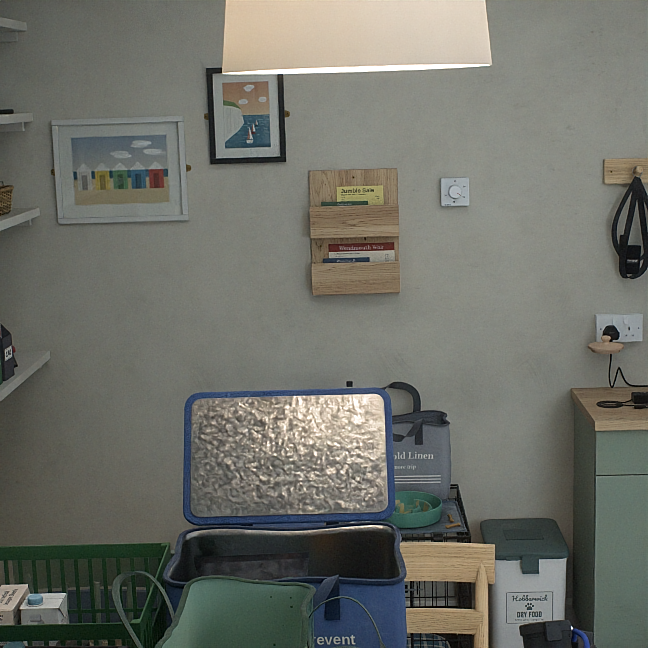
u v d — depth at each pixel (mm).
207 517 2293
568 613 4140
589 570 3792
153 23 3836
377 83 3851
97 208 3941
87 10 3834
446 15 1586
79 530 4150
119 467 4105
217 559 2193
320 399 2361
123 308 4005
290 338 4008
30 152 3920
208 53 3848
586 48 3813
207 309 3998
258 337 4010
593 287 3950
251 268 3969
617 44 3808
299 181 3914
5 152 3922
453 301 3971
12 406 4076
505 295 3962
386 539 2280
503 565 3768
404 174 3900
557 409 4027
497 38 3815
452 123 3867
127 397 4060
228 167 3912
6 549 2311
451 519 3694
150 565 2598
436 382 4021
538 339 3986
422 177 3901
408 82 3847
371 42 1551
